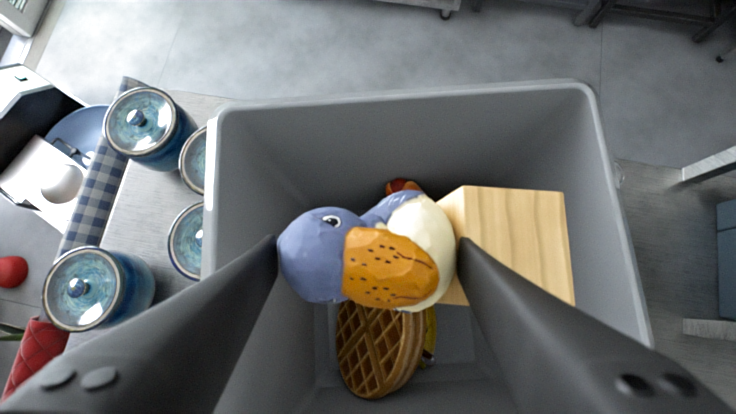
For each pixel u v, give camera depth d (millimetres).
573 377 60
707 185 647
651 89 1676
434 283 107
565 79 313
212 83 1764
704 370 578
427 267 106
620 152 1611
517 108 326
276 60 1781
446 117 334
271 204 414
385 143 379
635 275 264
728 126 1621
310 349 537
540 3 1682
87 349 62
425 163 435
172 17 1863
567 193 335
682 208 639
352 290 114
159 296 636
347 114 320
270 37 1813
